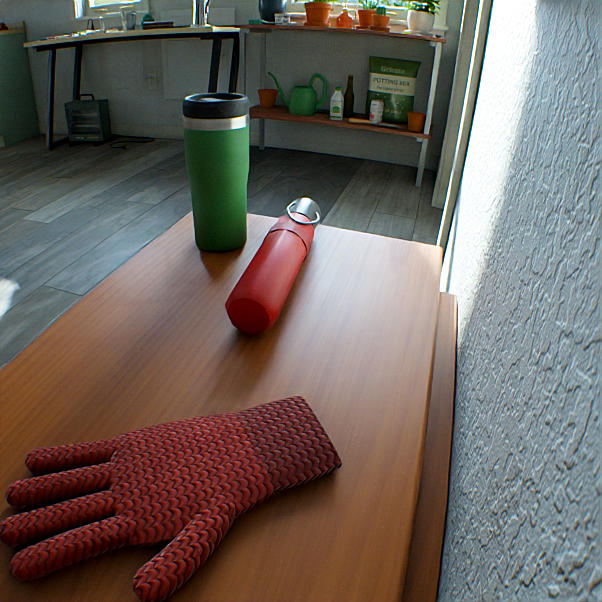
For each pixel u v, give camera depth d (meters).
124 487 0.243
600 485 0.106
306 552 0.234
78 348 0.366
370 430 0.315
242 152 0.468
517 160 0.314
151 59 2.490
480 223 0.465
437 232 1.700
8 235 1.513
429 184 2.205
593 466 0.113
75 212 1.706
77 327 0.391
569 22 0.200
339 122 2.070
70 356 0.357
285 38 2.235
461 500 0.268
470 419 0.310
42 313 1.118
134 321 0.405
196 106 0.421
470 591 0.188
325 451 0.282
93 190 1.926
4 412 0.295
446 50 2.051
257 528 0.245
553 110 0.225
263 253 0.431
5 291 1.195
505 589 0.147
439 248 0.572
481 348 0.332
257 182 2.061
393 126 2.023
